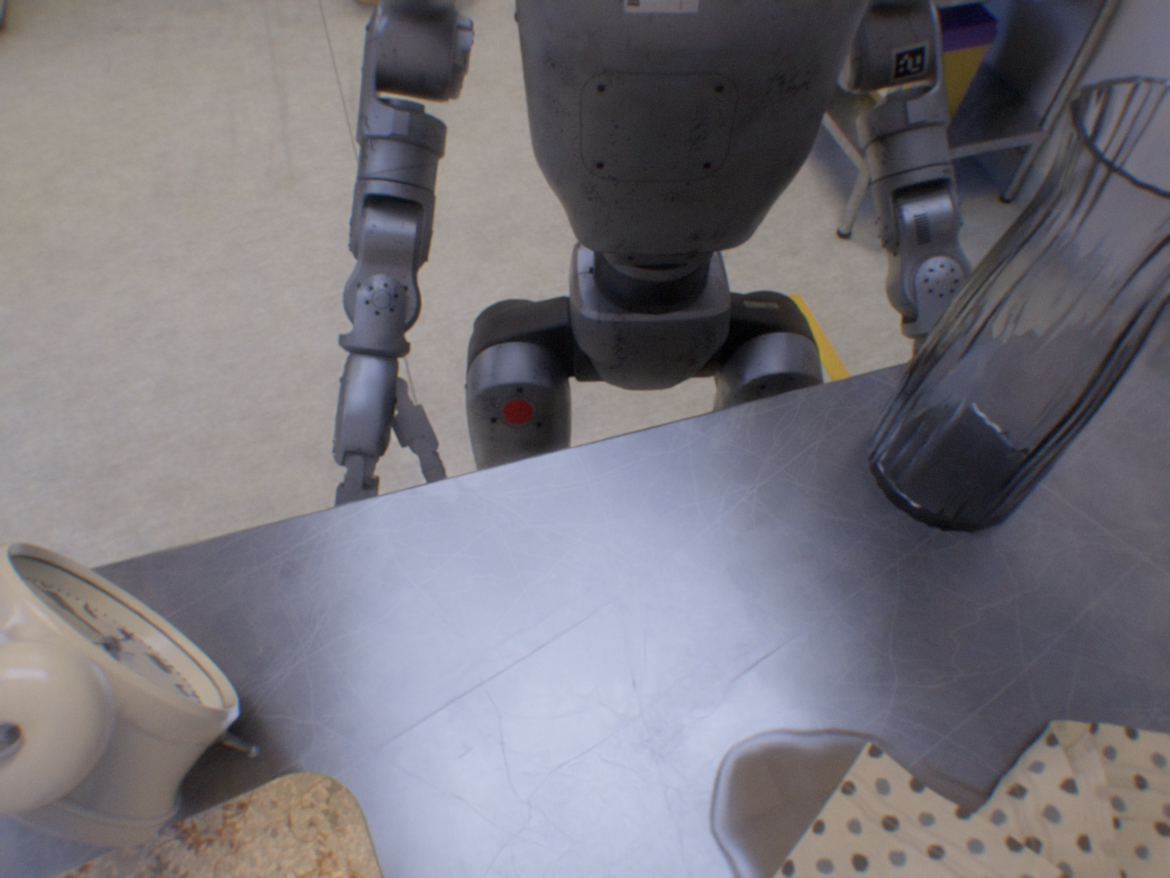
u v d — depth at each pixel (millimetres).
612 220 565
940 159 610
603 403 1564
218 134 2008
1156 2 1448
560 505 415
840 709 360
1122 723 357
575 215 567
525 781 342
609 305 671
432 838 329
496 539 404
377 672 367
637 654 373
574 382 1591
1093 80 1619
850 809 334
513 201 1878
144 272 1745
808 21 441
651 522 410
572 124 500
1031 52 1751
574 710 358
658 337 675
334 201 1873
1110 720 357
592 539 405
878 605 387
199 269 1751
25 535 1396
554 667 369
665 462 430
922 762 347
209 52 2206
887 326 1680
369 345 601
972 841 315
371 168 594
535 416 729
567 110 492
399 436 631
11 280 1729
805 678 367
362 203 601
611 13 430
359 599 386
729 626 381
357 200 602
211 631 376
